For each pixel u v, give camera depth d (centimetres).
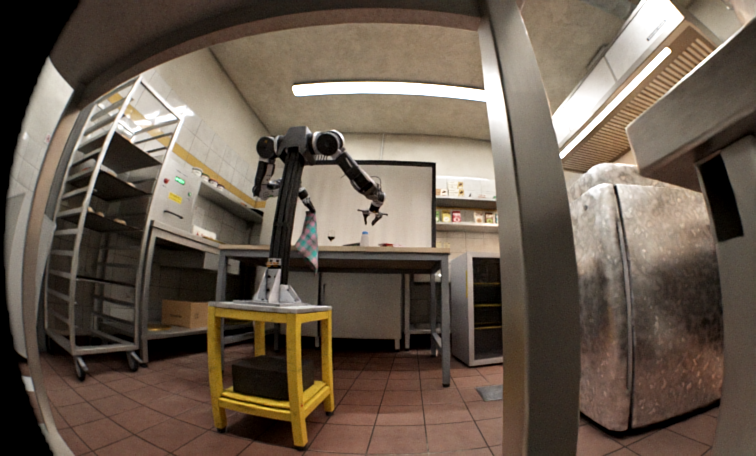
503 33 18.2
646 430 59.6
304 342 235.5
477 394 115.9
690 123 8.8
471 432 78.0
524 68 17.4
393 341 276.5
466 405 103.0
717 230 9.2
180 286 159.0
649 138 11.7
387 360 186.6
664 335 63.8
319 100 257.9
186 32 15.6
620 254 71.5
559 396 12.6
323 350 90.0
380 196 126.5
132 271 105.5
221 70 173.1
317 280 211.6
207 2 14.4
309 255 120.8
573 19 159.9
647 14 96.7
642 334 64.7
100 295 73.7
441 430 79.9
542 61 213.7
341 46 189.3
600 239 75.7
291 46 176.1
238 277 254.0
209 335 59.8
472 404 103.6
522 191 14.8
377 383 131.0
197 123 161.5
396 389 122.8
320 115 284.8
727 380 7.7
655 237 70.3
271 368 68.5
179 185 121.2
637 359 63.3
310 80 224.6
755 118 5.8
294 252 127.7
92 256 68.3
